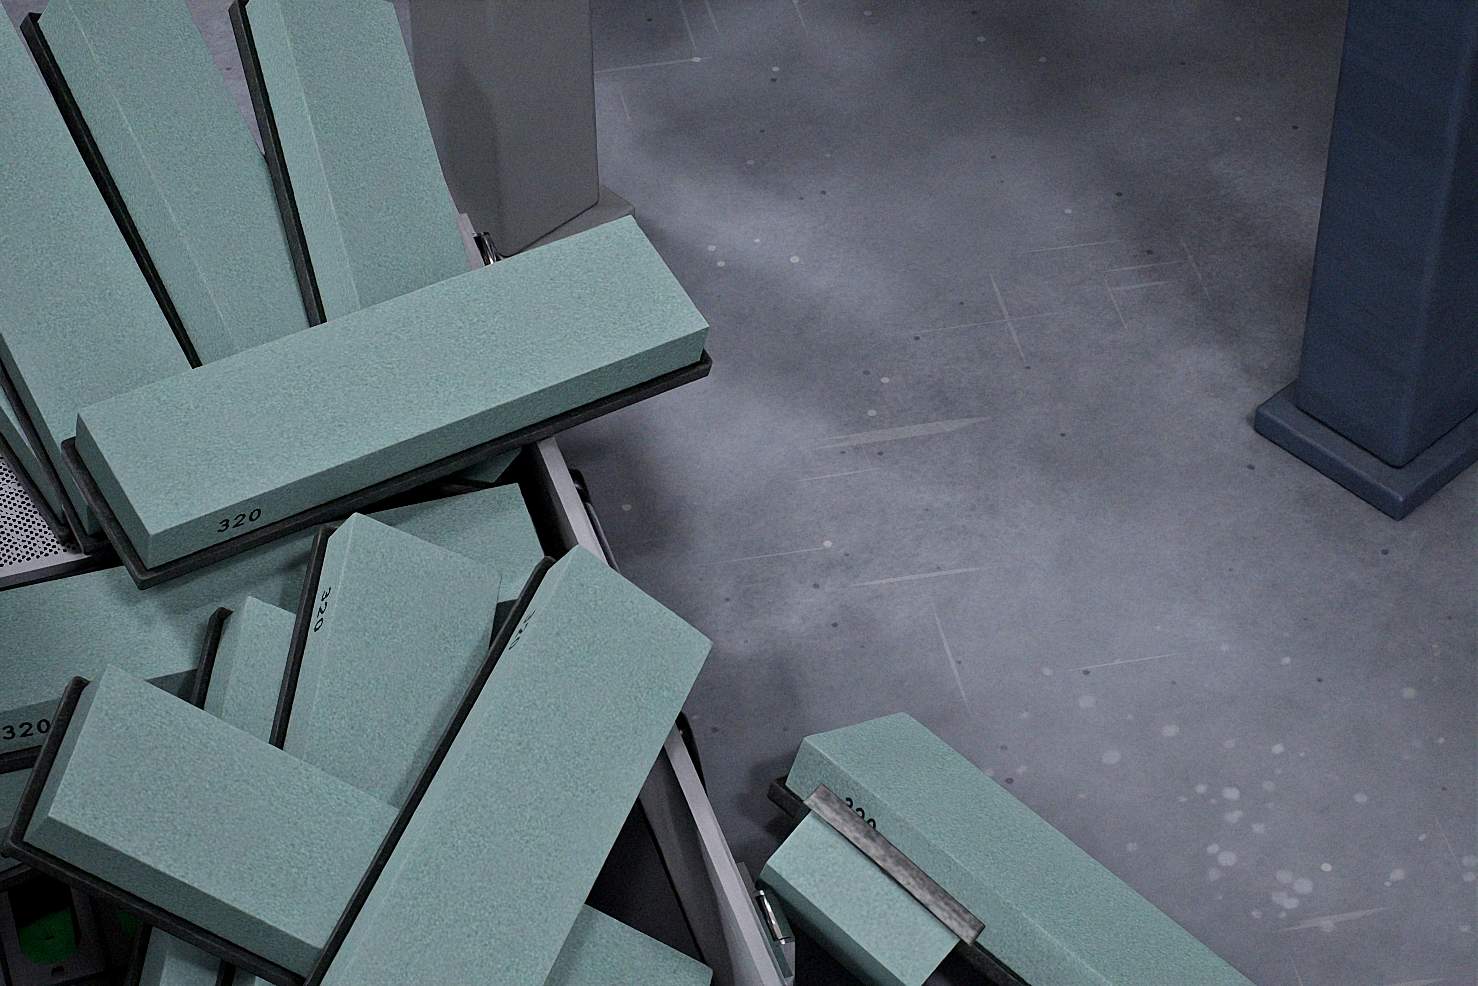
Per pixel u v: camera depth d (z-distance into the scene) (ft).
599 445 4.280
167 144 3.983
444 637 3.535
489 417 3.703
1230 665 4.011
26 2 4.931
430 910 3.188
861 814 3.698
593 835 3.315
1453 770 3.896
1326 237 4.055
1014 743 3.931
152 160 3.950
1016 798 3.771
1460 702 3.967
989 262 4.513
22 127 3.952
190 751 3.230
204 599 3.686
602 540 3.816
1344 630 4.048
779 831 3.844
